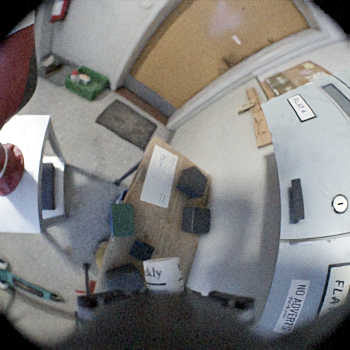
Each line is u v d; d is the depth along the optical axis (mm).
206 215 494
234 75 812
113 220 313
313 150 126
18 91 76
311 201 109
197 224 456
